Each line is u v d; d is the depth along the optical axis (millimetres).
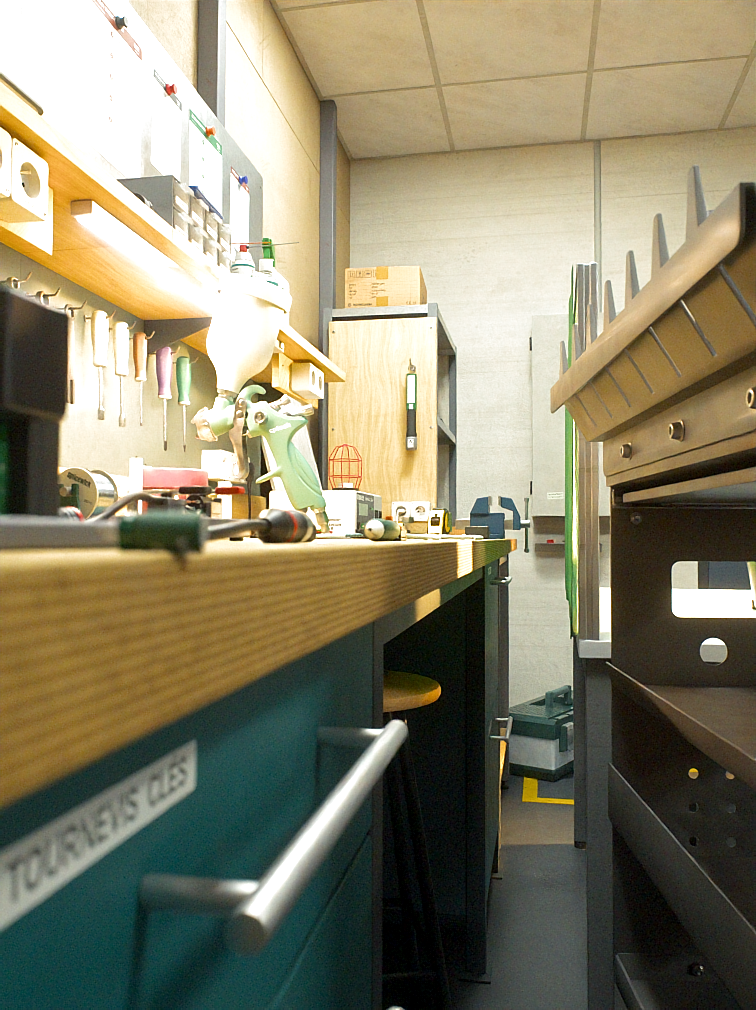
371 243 4150
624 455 945
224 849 313
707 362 629
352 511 2129
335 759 483
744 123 3797
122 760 237
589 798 1242
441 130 3872
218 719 308
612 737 1075
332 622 350
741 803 1064
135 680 180
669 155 3901
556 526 3930
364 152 4097
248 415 1487
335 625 355
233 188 2317
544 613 3924
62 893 207
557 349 3813
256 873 348
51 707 149
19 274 1362
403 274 3352
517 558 3957
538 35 3138
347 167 4121
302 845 272
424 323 3257
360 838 549
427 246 4097
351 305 3376
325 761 460
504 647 3092
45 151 1006
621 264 3922
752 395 581
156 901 245
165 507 623
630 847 958
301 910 413
